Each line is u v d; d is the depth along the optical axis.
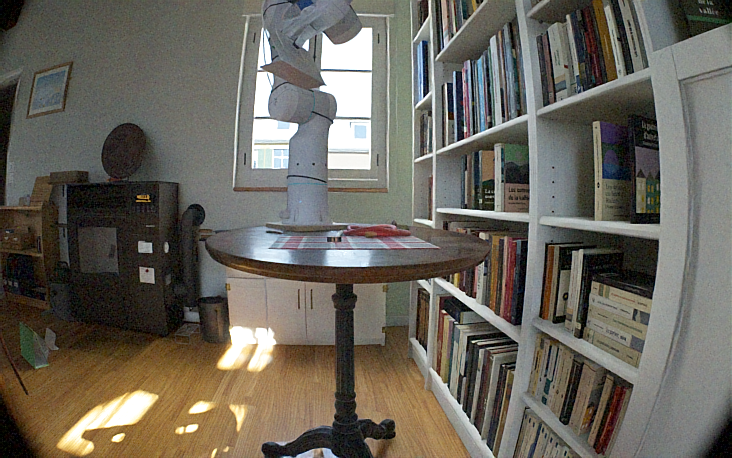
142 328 1.995
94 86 2.221
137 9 2.233
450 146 1.372
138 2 2.229
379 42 2.551
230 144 2.384
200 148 2.360
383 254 0.644
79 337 1.709
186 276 2.167
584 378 0.583
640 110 0.580
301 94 1.081
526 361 0.781
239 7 2.343
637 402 0.378
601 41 0.526
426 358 1.694
